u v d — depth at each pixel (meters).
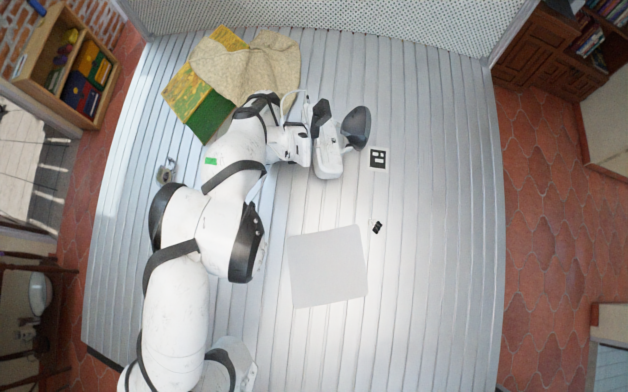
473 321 0.680
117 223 0.792
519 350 1.300
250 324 0.711
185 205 0.356
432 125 0.812
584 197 1.473
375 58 0.873
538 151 1.567
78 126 1.709
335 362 0.681
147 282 0.301
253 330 0.707
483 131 0.802
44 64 1.245
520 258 1.423
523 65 1.363
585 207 1.456
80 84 1.491
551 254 1.410
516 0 0.581
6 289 1.069
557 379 1.220
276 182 0.797
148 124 0.867
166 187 0.366
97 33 1.716
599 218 1.430
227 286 0.736
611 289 1.300
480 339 0.667
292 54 0.873
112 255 0.768
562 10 0.887
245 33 0.926
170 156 0.832
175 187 0.370
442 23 0.770
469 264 0.716
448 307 0.694
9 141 1.909
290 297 0.723
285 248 0.764
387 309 0.705
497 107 1.650
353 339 0.692
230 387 0.548
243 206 0.395
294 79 0.842
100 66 1.656
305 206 0.787
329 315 0.709
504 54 1.340
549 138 1.586
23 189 1.734
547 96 1.664
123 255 0.767
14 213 1.684
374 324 0.698
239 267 0.361
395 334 0.689
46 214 1.652
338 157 0.676
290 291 0.727
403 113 0.837
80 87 1.497
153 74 0.918
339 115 0.830
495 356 0.651
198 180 0.807
